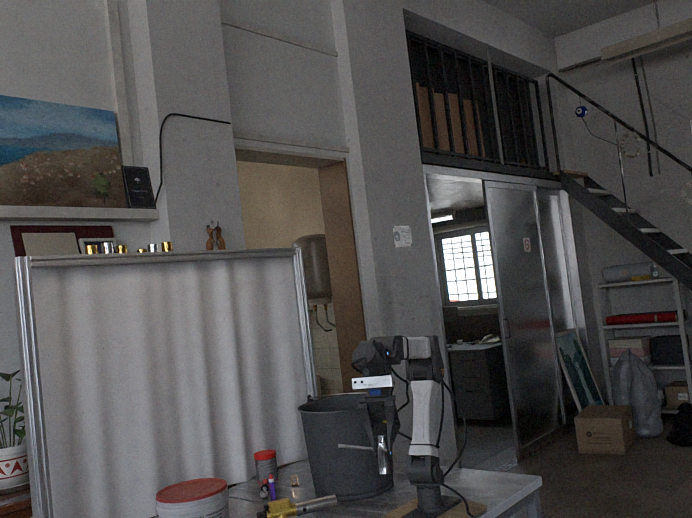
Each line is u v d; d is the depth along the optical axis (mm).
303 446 2500
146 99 2958
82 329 1922
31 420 1751
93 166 2756
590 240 6455
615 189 6281
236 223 3168
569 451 5142
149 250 2581
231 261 2364
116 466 1950
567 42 6410
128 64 2998
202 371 2206
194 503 1645
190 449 2149
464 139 4952
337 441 1927
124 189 2882
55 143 2649
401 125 4322
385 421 1513
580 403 5732
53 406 1820
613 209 5705
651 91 6038
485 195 5096
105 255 1947
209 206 3058
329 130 3923
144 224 2959
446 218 7015
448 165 4687
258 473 2230
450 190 5615
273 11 3685
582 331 6251
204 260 2283
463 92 5716
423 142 4648
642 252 6141
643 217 6124
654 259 5490
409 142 4369
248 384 2360
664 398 5861
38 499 1740
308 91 3825
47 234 2599
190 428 2157
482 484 1939
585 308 6275
